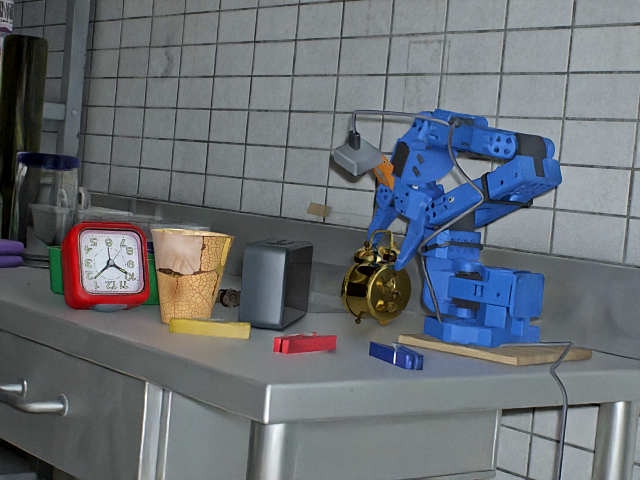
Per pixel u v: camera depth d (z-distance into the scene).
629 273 1.253
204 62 1.935
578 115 1.353
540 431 1.377
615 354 1.264
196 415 1.107
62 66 2.308
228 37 1.886
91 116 2.213
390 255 1.364
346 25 1.668
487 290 1.188
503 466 1.418
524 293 1.177
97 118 2.196
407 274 1.362
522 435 1.398
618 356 1.258
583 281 1.298
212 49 1.919
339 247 1.611
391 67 1.594
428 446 1.290
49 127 2.340
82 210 1.823
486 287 1.189
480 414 1.333
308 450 1.191
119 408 1.118
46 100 2.354
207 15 1.934
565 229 1.361
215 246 1.165
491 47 1.459
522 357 1.118
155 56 2.050
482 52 1.470
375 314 1.315
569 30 1.368
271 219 1.729
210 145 1.913
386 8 1.606
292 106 1.754
